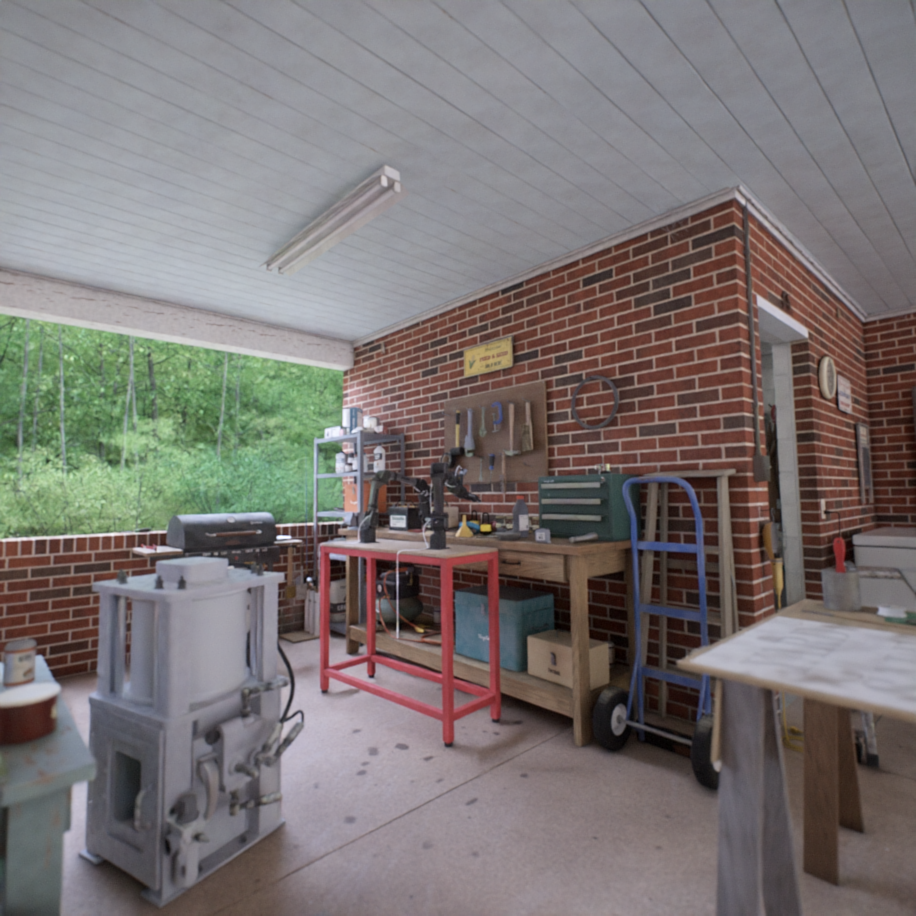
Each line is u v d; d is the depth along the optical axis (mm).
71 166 2296
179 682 1556
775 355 3406
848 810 1755
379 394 4640
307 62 1762
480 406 3691
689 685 2236
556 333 3263
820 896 1471
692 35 1678
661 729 2331
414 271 3426
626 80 1858
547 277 3330
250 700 1814
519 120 2050
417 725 2594
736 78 1856
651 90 1906
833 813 1549
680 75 1839
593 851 1667
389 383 4542
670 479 2223
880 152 2276
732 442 2488
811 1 1567
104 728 1655
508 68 1799
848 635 1415
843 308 3988
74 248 3048
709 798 1946
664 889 1504
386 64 1775
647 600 2578
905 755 2239
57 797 1005
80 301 3550
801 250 3157
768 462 2492
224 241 2989
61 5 1547
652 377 2792
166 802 1503
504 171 2374
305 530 4531
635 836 1737
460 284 3655
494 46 1709
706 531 2559
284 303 3963
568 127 2093
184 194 2520
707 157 2294
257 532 3642
